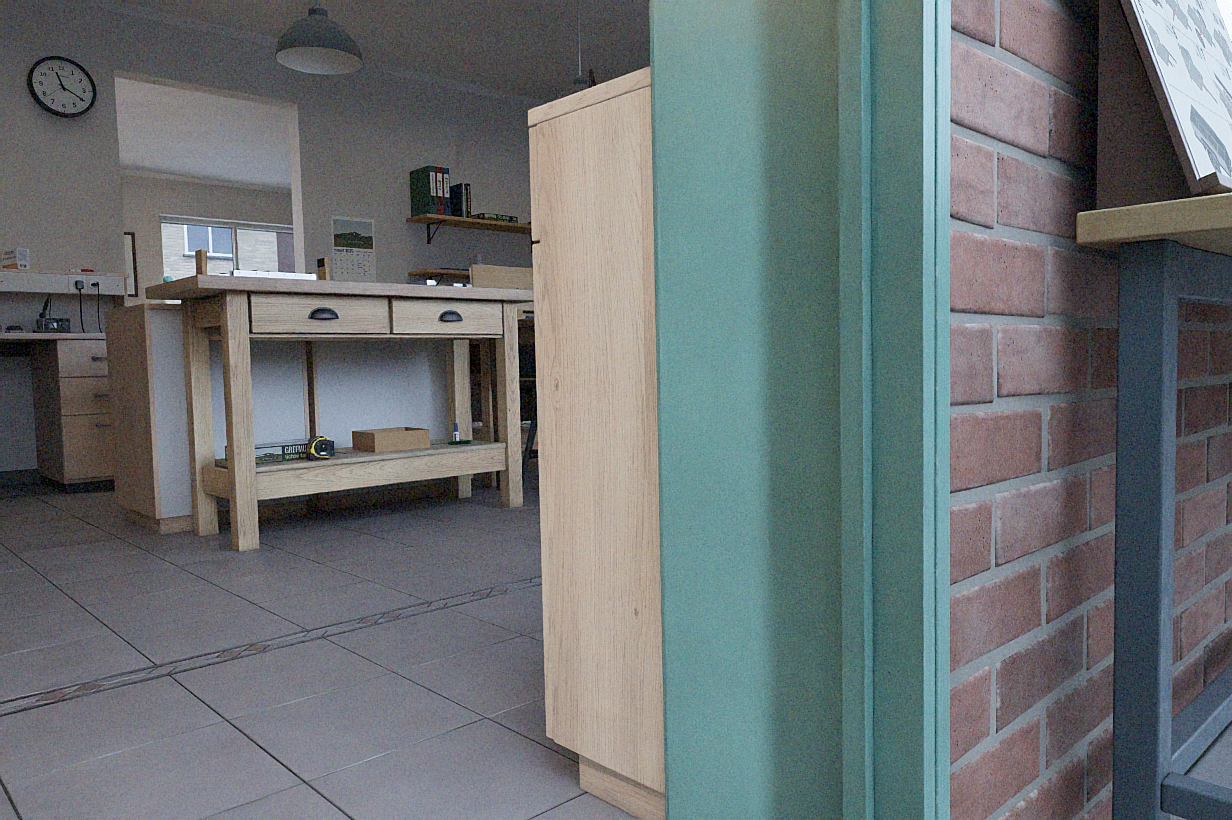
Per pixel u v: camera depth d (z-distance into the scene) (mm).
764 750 838
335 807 1151
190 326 2975
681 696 914
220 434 3176
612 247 1046
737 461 841
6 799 1191
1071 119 862
